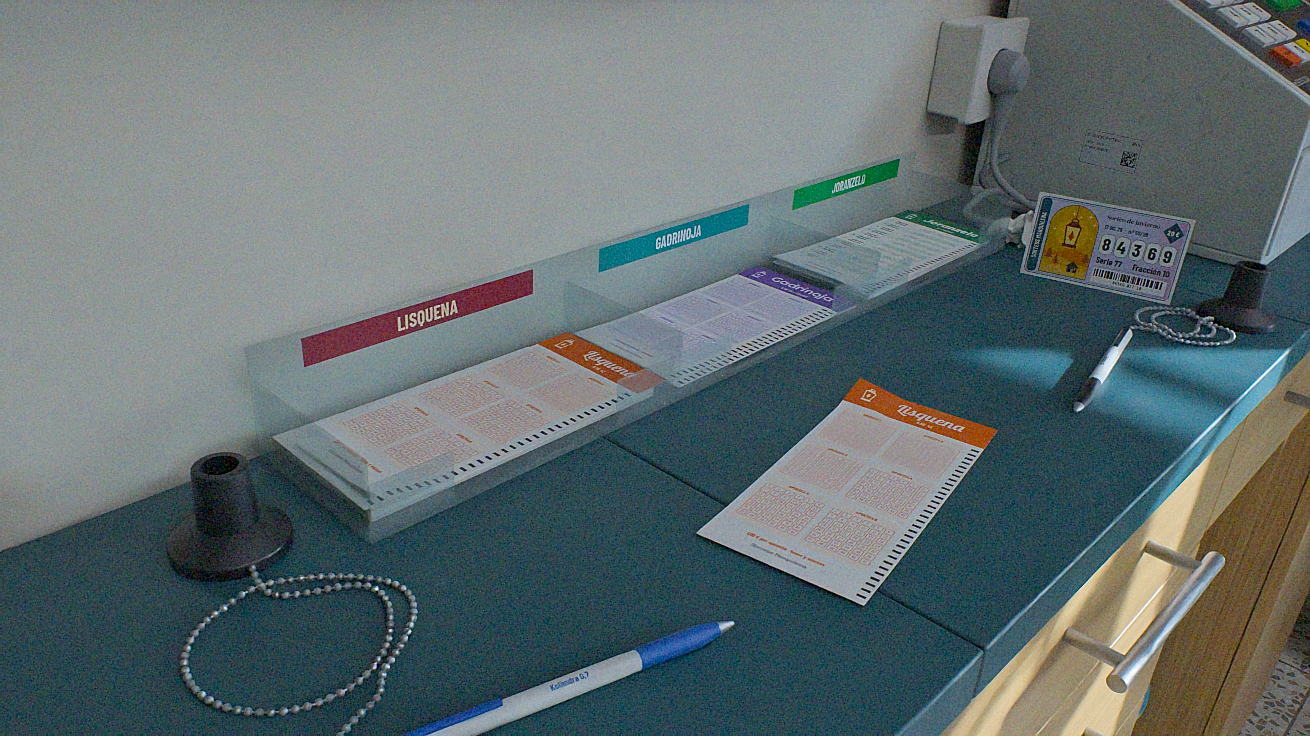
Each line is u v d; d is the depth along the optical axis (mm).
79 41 414
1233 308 748
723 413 594
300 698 384
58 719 369
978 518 514
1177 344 717
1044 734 676
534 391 578
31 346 442
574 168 637
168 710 376
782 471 541
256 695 384
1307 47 885
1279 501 1200
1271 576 1234
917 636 434
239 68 465
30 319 438
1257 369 688
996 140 928
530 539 478
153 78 440
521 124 594
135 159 446
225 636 411
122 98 434
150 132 447
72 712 372
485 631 421
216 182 475
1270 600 1243
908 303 755
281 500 494
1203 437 606
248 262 501
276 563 452
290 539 462
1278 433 967
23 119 410
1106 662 599
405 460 508
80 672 390
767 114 760
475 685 395
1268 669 1561
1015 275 819
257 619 420
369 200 538
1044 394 638
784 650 421
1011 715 590
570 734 376
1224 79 828
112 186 443
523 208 618
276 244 508
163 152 453
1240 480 901
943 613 448
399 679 395
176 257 474
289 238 512
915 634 435
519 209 616
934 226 884
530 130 600
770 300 728
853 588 457
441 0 527
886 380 643
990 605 454
